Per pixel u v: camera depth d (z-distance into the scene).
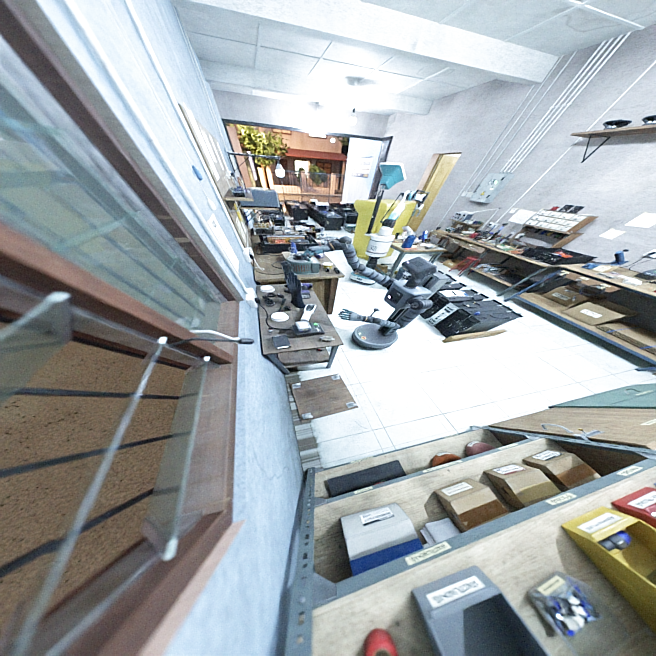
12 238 0.157
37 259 0.170
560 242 2.428
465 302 1.905
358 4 1.646
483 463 0.790
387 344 1.671
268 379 0.886
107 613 0.169
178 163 0.553
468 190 3.437
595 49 1.929
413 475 0.762
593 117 2.049
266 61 2.674
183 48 1.464
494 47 1.996
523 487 0.668
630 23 1.649
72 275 0.195
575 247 2.434
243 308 0.841
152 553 0.229
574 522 0.429
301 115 4.369
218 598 0.227
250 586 0.294
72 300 0.212
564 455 0.766
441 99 3.425
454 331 1.919
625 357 1.975
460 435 1.175
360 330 1.795
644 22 1.637
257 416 0.570
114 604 0.177
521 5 1.567
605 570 0.372
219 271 0.688
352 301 2.527
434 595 0.334
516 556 0.389
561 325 2.371
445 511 0.668
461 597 0.319
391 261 3.812
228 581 0.251
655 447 0.639
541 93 2.335
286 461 0.755
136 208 0.420
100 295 0.218
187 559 0.227
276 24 1.692
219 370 0.540
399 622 0.324
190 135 0.745
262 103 4.097
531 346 2.024
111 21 0.404
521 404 1.478
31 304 0.196
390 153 4.958
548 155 2.426
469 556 0.386
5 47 0.232
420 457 1.069
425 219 4.512
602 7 1.532
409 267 0.880
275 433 0.717
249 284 1.178
